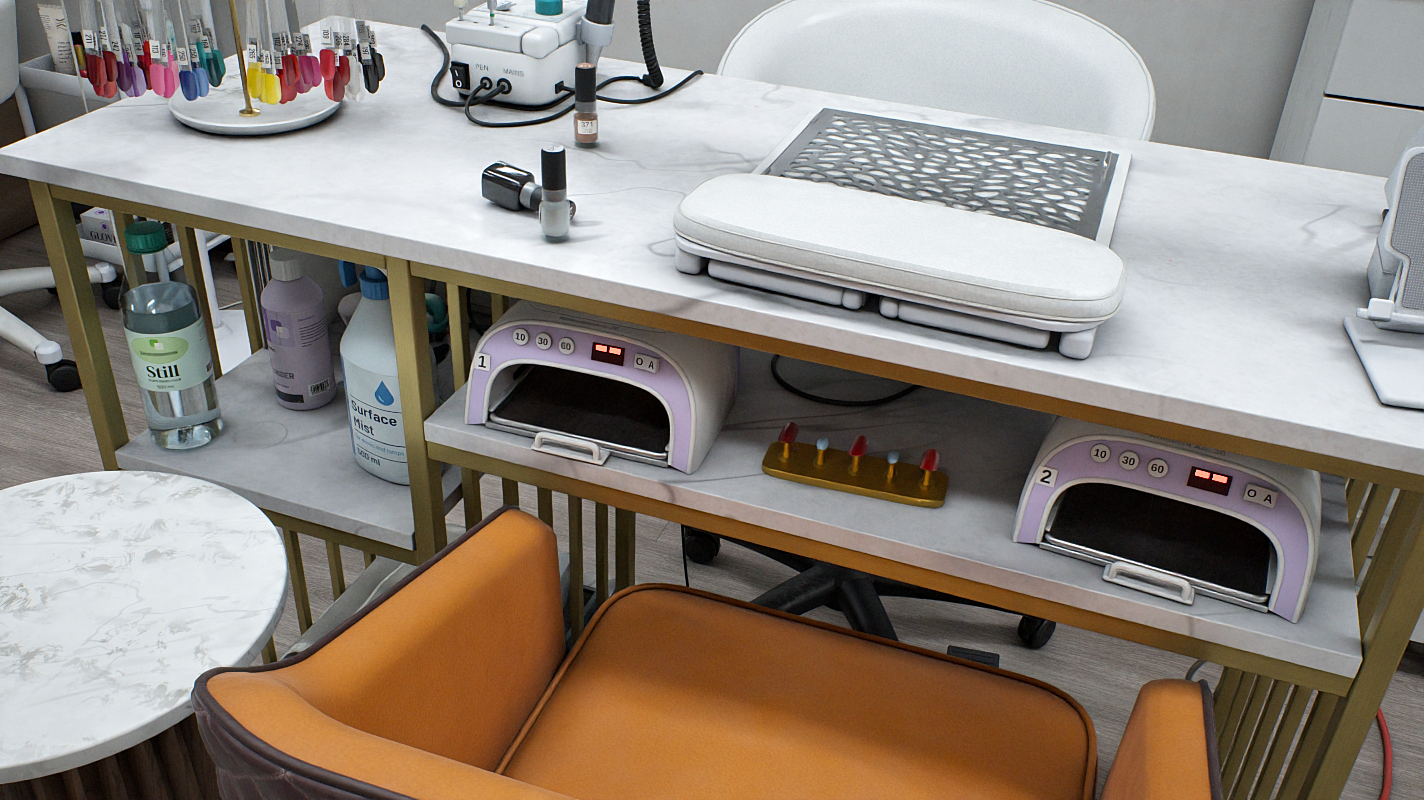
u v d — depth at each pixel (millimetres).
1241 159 1111
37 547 983
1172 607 848
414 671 793
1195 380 777
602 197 981
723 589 1816
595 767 923
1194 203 1021
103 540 994
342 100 1145
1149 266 915
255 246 1268
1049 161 1083
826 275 818
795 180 905
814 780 911
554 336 960
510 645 921
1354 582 879
